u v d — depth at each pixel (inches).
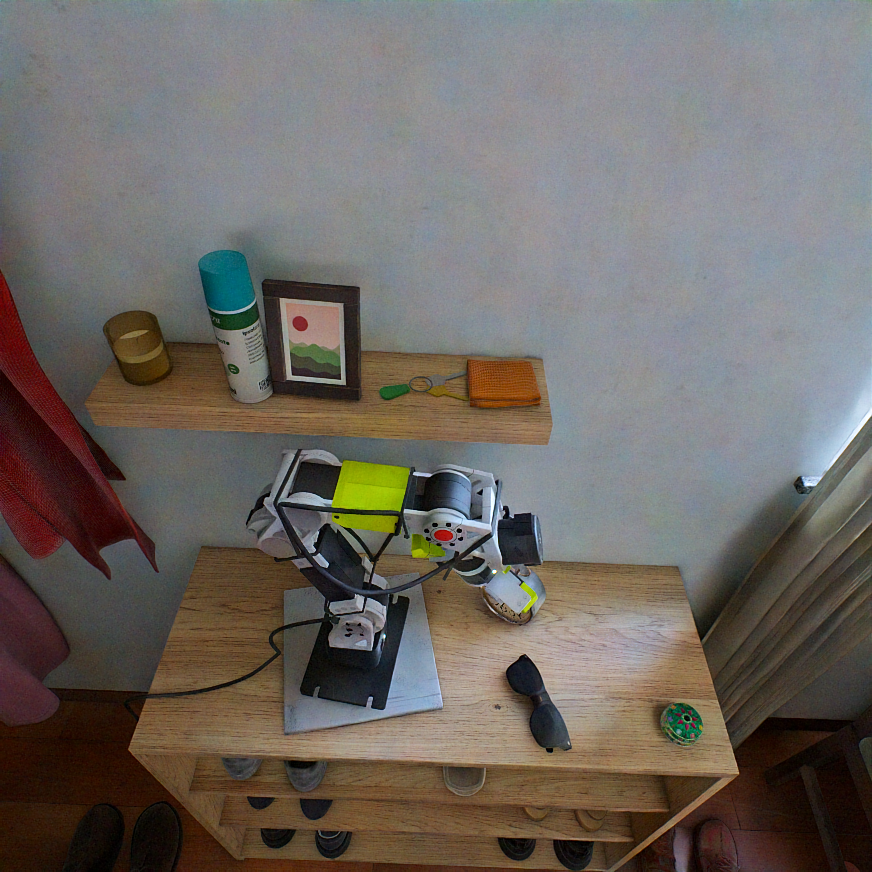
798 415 31.98
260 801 46.99
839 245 25.14
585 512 38.35
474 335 28.85
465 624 38.59
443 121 22.11
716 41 20.13
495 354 29.62
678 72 20.80
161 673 35.66
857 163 22.80
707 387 30.77
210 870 53.03
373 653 34.21
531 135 22.38
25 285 27.51
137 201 24.56
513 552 27.00
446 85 21.27
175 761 37.49
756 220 24.47
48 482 32.82
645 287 26.78
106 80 21.43
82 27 20.31
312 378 26.57
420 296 27.40
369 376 28.13
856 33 19.87
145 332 27.32
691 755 33.57
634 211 24.33
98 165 23.57
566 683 36.15
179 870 52.95
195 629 37.67
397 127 22.30
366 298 27.54
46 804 56.07
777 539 36.40
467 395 27.44
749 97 21.30
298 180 23.79
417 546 26.92
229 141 22.81
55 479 34.20
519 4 19.55
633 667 37.01
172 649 36.71
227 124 22.38
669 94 21.30
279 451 35.01
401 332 28.83
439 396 27.28
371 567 32.88
